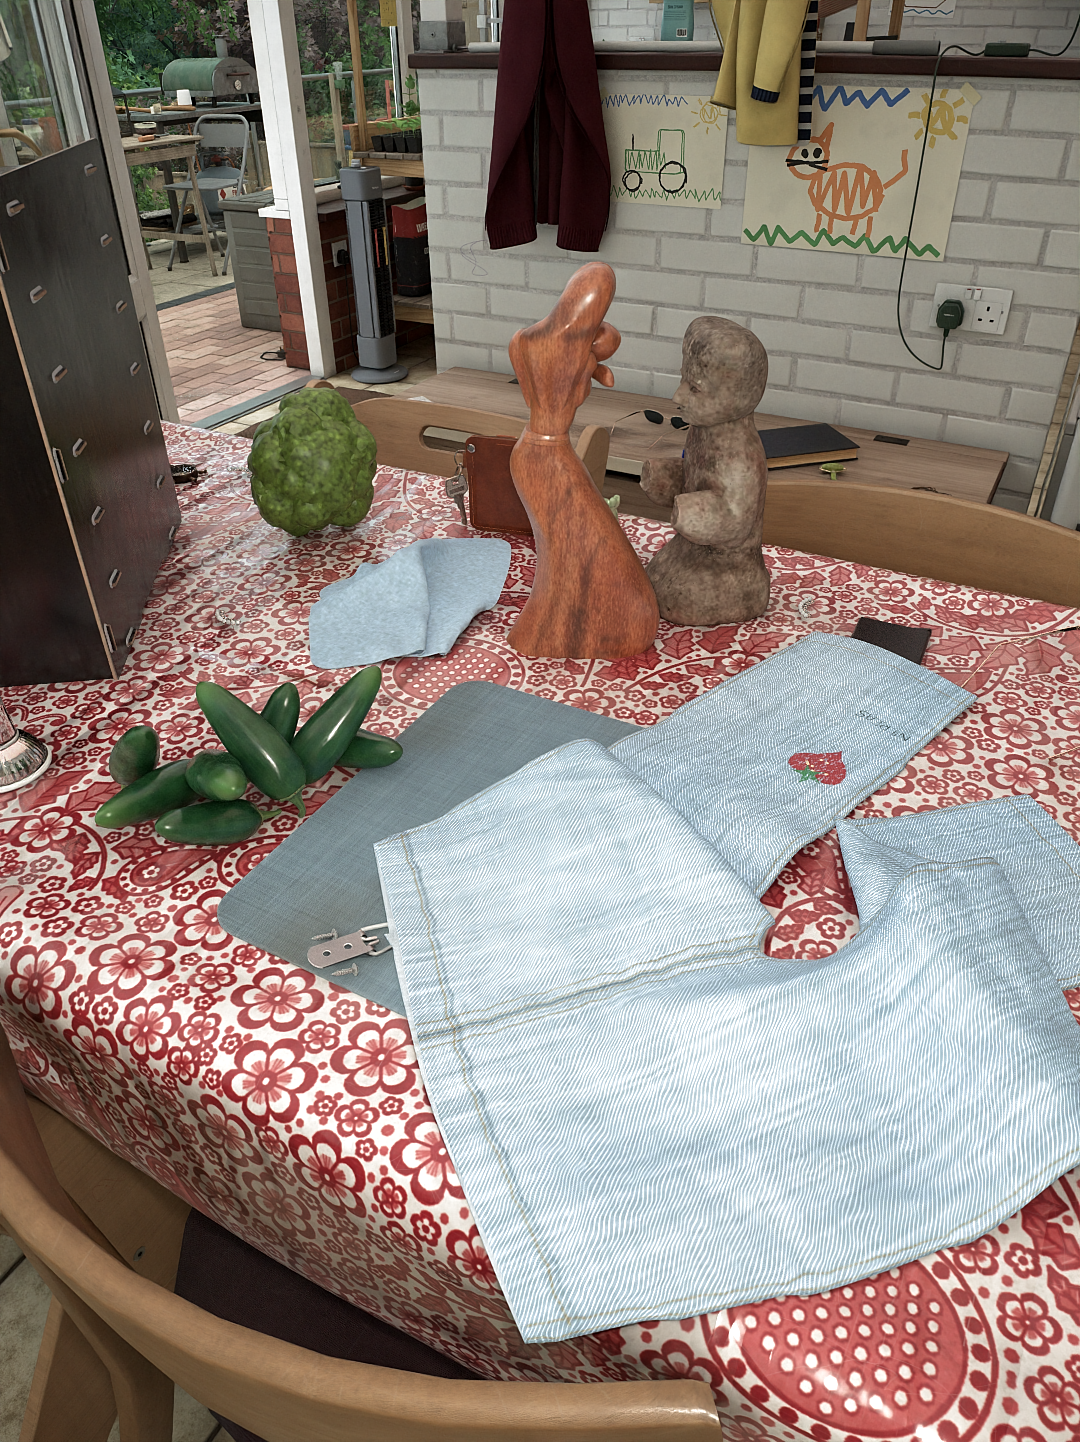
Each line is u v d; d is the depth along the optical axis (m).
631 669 0.843
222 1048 0.533
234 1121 0.525
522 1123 0.492
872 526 1.073
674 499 0.847
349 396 3.838
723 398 0.799
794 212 2.050
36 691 0.828
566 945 0.587
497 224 2.247
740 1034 0.518
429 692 0.819
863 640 0.861
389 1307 0.547
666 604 0.899
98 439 0.836
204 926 0.611
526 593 0.956
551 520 0.796
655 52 2.058
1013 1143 0.458
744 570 0.881
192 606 0.944
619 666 0.847
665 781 0.701
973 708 0.790
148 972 0.573
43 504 0.751
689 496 0.834
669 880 0.612
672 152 2.104
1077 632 0.877
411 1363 0.668
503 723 0.778
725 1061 0.513
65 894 0.632
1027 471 2.090
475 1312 0.491
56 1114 0.740
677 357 2.336
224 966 0.584
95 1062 0.577
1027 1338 0.412
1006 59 1.739
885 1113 0.497
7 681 0.832
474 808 0.681
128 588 0.889
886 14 4.637
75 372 0.790
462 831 0.668
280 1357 0.376
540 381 0.738
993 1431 0.380
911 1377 0.396
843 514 1.078
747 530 0.846
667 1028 0.526
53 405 0.736
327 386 1.396
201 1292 0.718
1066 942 0.587
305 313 3.926
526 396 0.762
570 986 0.564
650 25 5.149
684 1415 0.370
